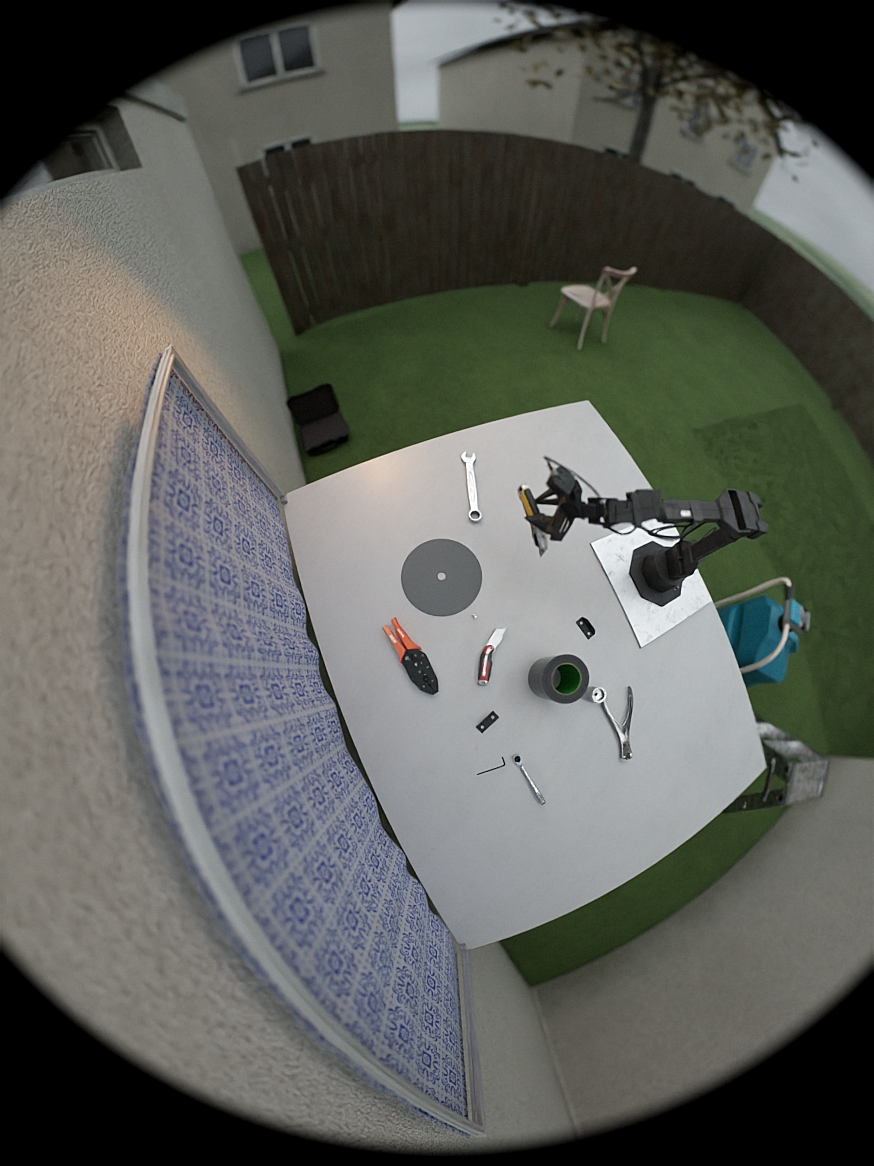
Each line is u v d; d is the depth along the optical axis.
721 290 3.074
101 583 0.293
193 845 0.188
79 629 0.236
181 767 0.224
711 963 0.587
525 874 0.669
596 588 0.911
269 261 1.708
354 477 1.018
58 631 0.202
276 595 0.726
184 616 0.373
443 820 0.726
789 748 1.004
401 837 0.709
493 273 2.589
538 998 0.895
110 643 0.282
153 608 0.312
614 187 1.593
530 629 0.878
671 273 2.786
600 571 0.926
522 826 0.717
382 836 0.678
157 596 0.330
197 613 0.410
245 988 0.142
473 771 0.768
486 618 0.887
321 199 1.372
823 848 0.722
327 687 1.047
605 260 2.578
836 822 0.791
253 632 0.565
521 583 0.916
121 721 0.252
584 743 0.784
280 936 0.209
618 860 0.666
